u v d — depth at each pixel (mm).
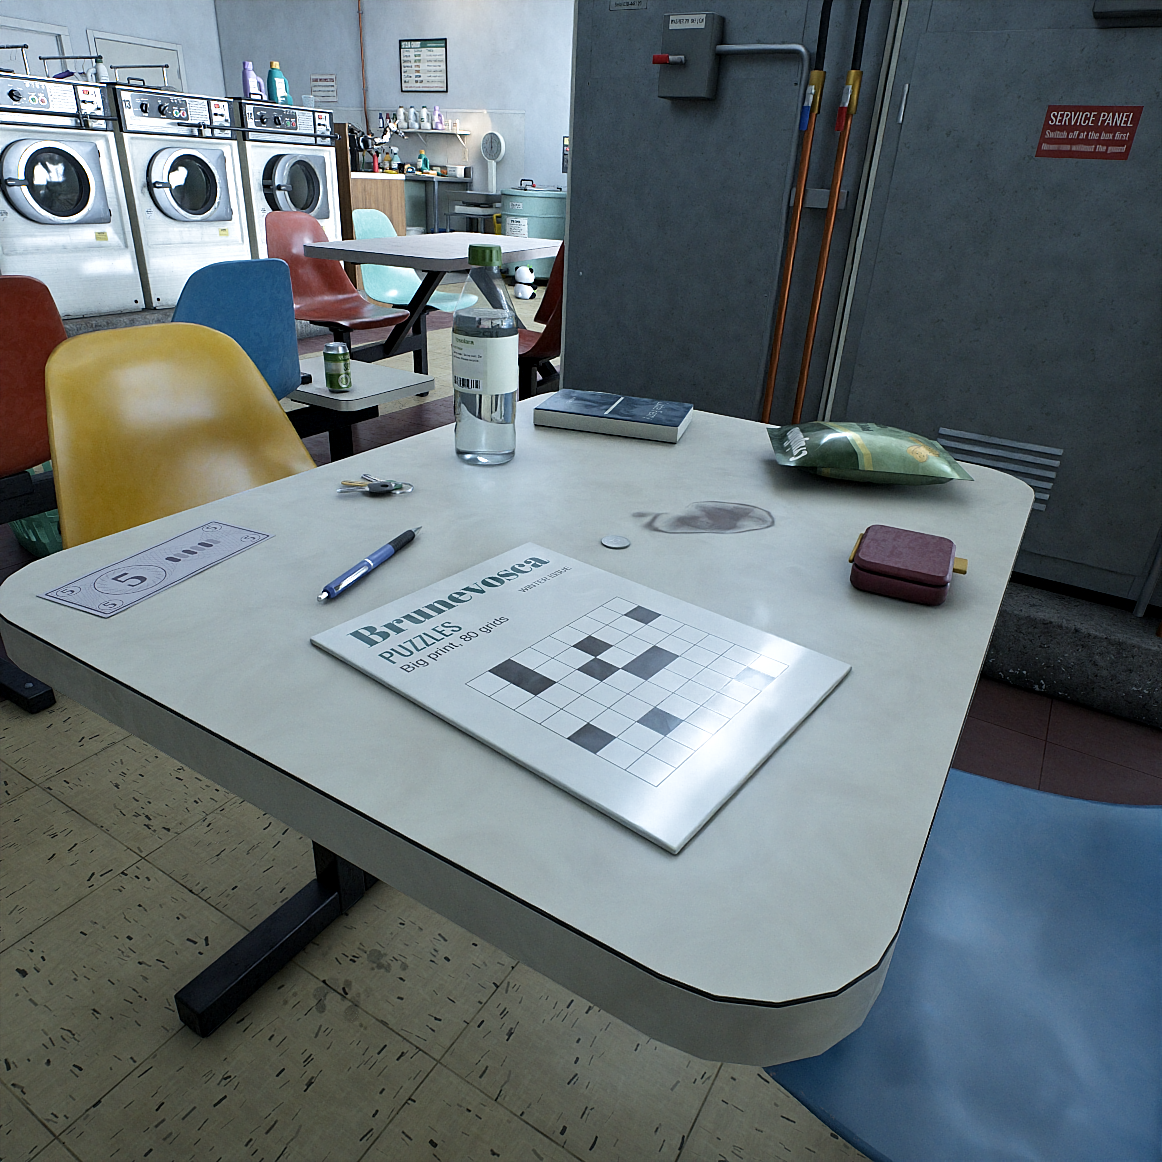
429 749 430
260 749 424
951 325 1813
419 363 3896
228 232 4630
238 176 4577
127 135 4021
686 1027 321
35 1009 1068
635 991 327
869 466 811
